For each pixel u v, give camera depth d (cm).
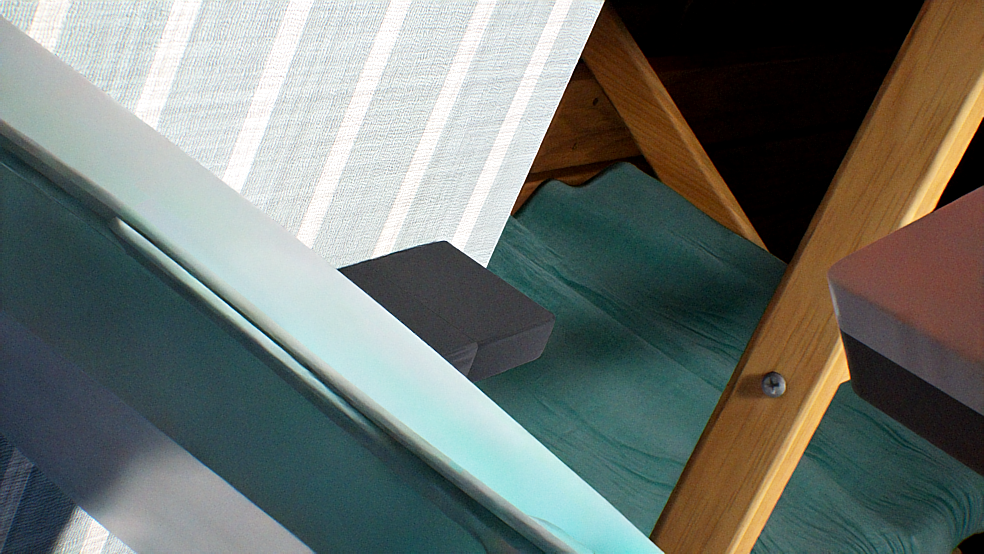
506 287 49.3
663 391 93.3
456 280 48.7
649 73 131.8
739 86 178.1
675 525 67.3
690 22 232.3
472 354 46.3
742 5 240.8
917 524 93.8
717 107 176.8
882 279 10.6
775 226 205.1
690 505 66.9
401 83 45.3
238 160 41.9
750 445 65.4
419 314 46.6
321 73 42.5
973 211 11.1
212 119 40.4
